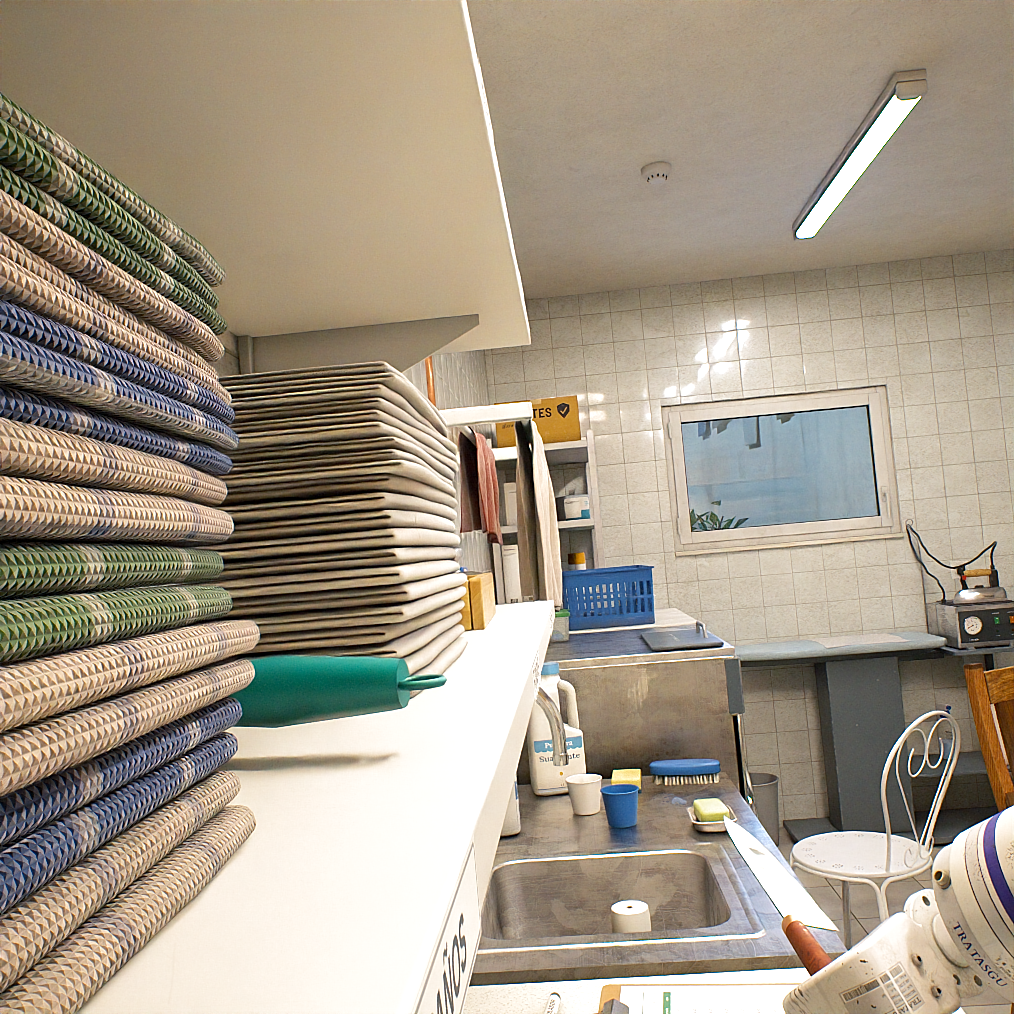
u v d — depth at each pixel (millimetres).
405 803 248
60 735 137
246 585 433
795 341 4633
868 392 4617
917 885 3687
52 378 141
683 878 1664
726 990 1138
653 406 4670
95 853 162
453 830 220
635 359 4686
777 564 4596
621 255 4145
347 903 178
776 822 4273
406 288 911
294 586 431
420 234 764
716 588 4613
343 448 439
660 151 3073
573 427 3990
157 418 180
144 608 171
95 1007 143
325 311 968
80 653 148
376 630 437
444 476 627
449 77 519
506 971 1252
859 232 4112
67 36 450
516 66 2458
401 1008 135
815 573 4582
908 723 4523
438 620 555
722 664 2292
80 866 156
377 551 435
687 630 2679
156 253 193
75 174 160
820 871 2753
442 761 296
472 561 3276
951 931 535
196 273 215
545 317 4727
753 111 2840
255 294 888
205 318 221
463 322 1030
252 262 797
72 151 162
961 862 541
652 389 4674
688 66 2536
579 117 2780
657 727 2297
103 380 156
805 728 4556
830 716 4222
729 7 2269
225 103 526
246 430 436
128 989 148
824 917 757
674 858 1670
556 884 1681
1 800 136
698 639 2417
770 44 2458
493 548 3933
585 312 4713
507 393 4726
